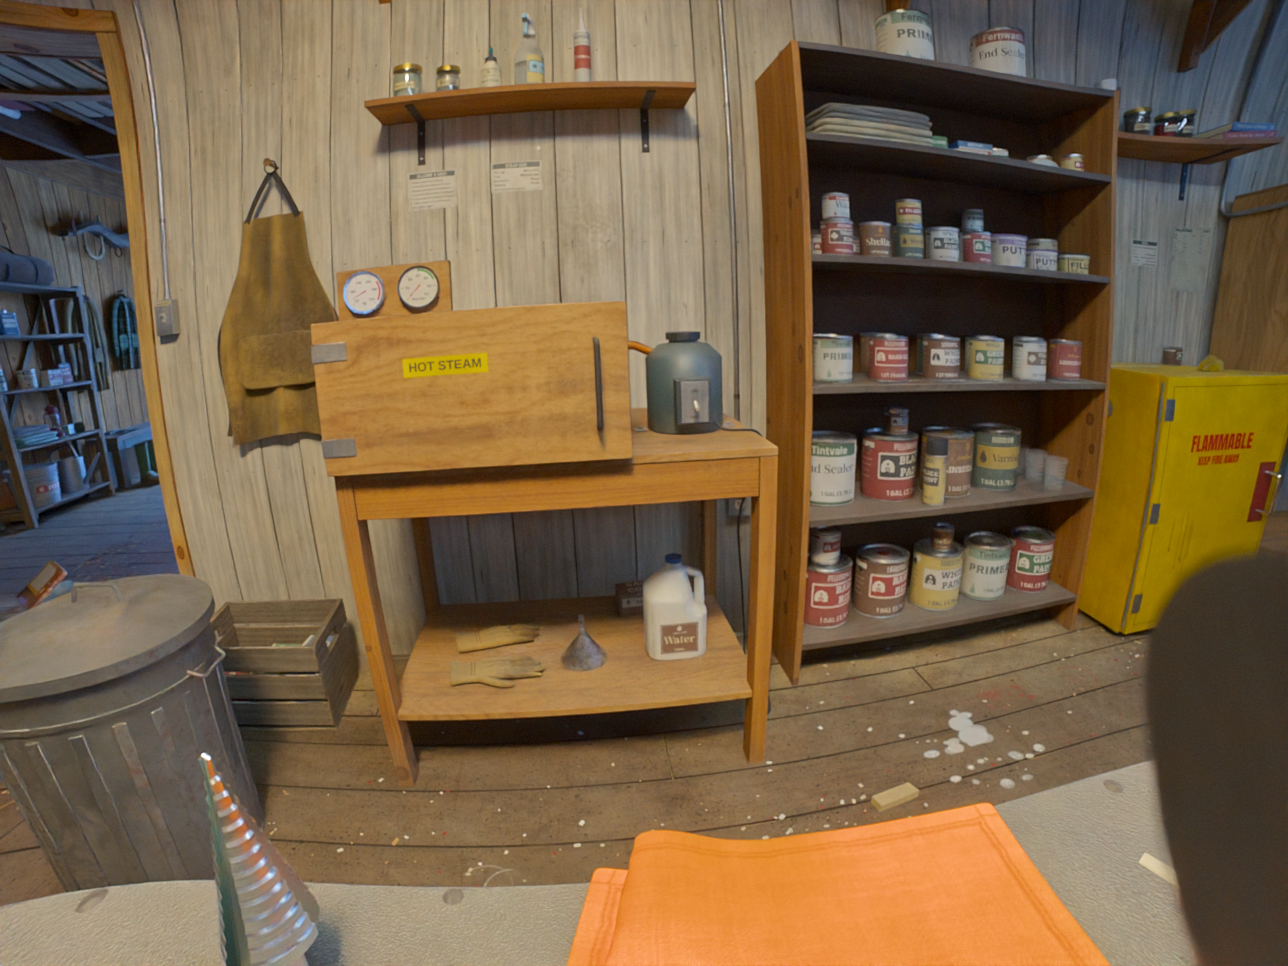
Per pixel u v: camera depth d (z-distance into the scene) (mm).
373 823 1256
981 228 1771
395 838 1216
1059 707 1502
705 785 1401
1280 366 1819
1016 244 1621
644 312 1861
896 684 1747
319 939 182
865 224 1591
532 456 1203
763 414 1969
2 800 1244
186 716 981
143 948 177
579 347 1165
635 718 1688
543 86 1497
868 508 1749
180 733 965
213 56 1524
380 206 1707
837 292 1876
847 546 2076
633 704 1401
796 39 1699
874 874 206
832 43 1709
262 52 1541
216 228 1654
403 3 1558
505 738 1605
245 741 1507
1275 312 1822
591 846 1219
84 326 3913
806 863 215
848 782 1360
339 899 199
